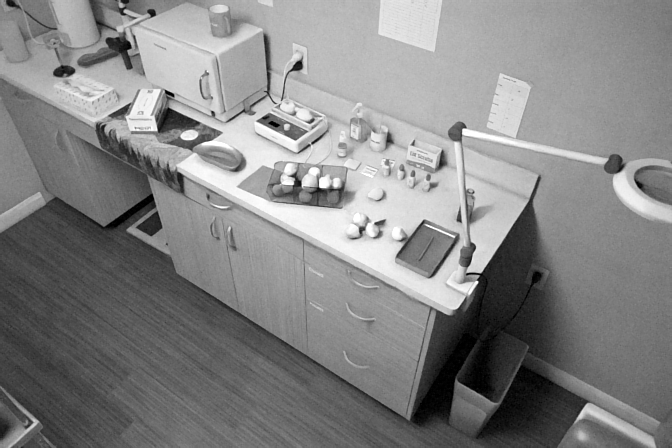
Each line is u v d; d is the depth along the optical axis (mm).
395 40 1826
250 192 1858
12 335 2479
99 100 2143
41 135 2602
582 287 1979
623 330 1986
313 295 1981
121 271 2759
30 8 2588
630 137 1560
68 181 2753
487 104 1766
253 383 2332
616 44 1438
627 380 2119
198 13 2167
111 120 2146
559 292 2057
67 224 2989
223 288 2413
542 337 2255
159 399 2272
